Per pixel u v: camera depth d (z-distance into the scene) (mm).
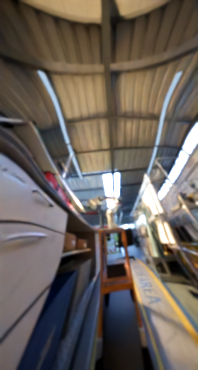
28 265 274
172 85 1476
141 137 2821
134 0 1167
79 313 656
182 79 1723
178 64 1606
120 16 1261
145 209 1788
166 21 1366
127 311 788
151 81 1644
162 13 1352
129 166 3809
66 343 572
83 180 4134
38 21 1293
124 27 1316
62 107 1866
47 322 413
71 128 2362
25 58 1346
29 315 304
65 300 514
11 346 282
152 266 1377
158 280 1057
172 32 1415
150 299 860
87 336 745
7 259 232
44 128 2158
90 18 1246
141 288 961
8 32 1341
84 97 1768
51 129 2127
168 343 676
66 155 2954
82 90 1649
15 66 1465
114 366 627
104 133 2632
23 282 270
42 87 1569
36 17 1282
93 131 2567
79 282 691
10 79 1544
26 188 288
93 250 1202
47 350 446
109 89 1465
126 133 2709
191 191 2521
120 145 3000
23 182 277
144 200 2046
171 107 2040
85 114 2123
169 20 1369
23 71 1495
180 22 1399
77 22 1275
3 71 1508
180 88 1794
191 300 900
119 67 1400
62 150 2898
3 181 223
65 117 2097
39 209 344
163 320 752
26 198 282
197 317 804
